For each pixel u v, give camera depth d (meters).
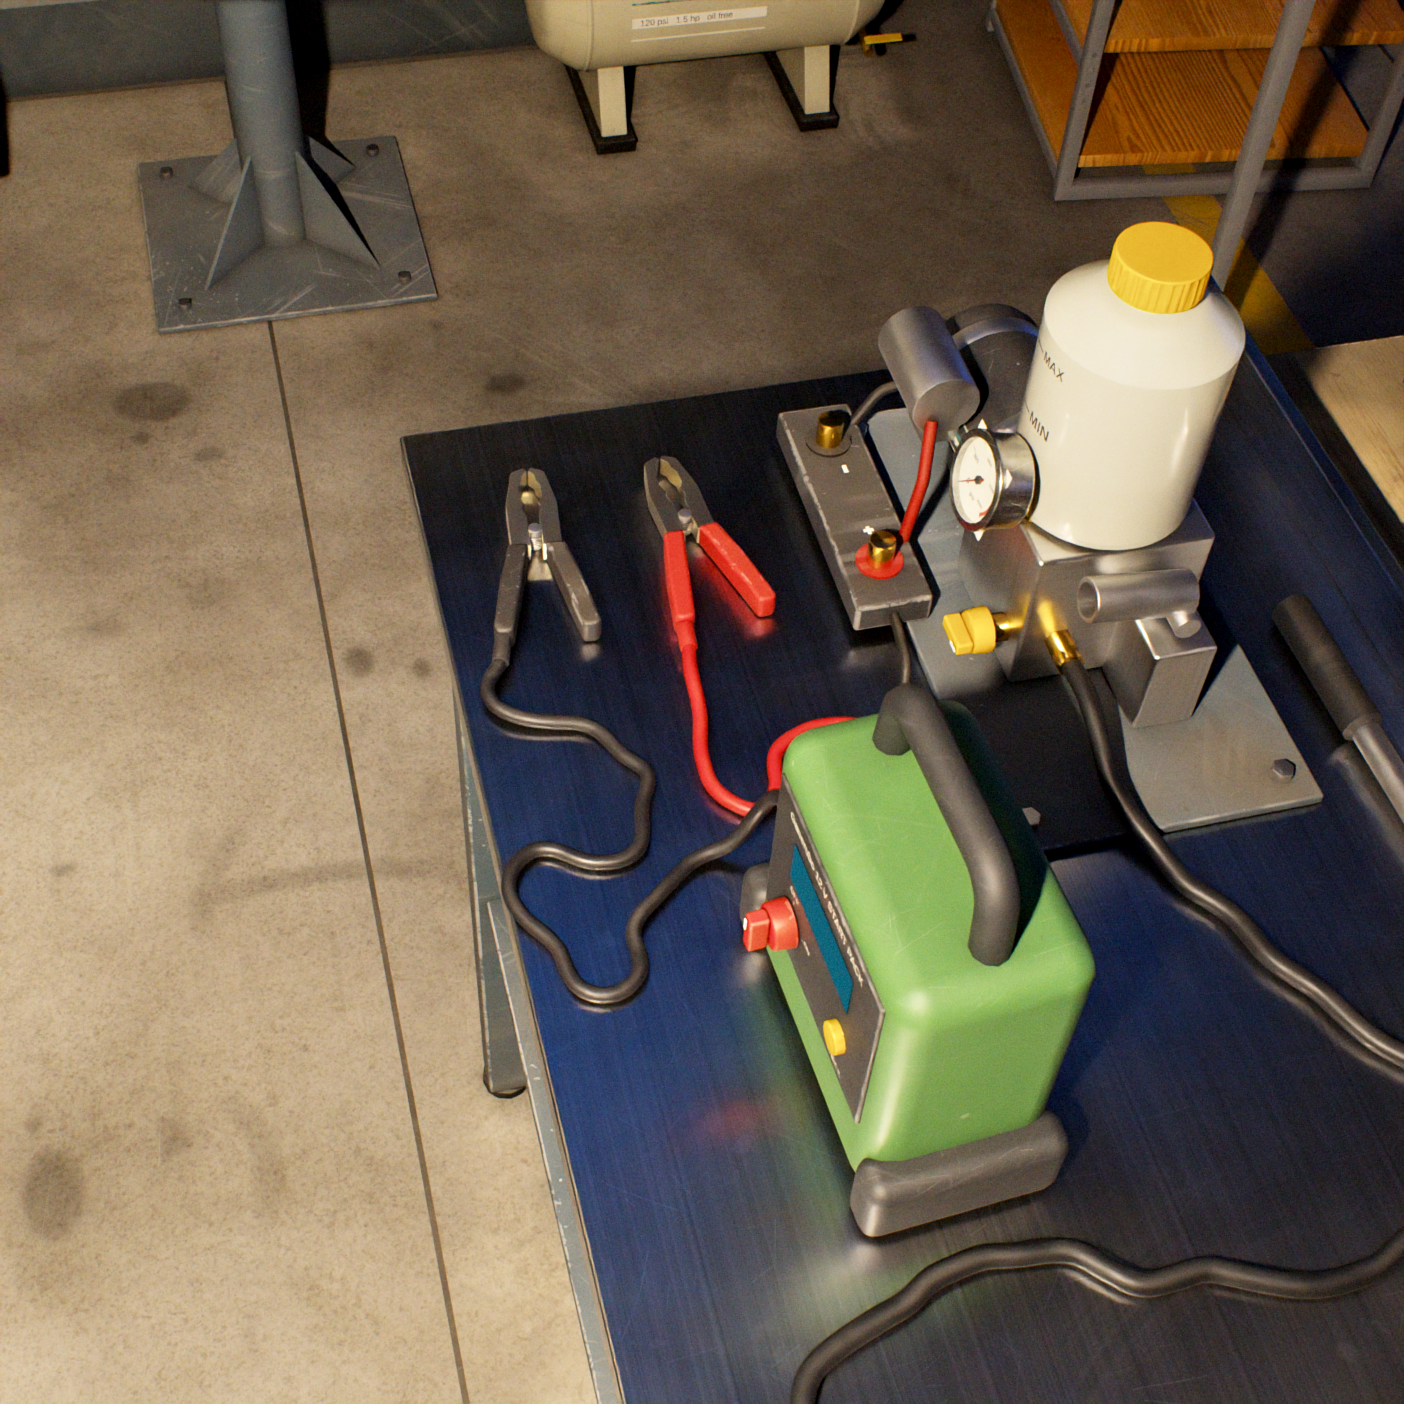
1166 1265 0.965
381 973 2.033
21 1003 1.989
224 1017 1.991
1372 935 1.094
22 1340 1.773
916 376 1.184
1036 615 1.139
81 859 2.103
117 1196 1.864
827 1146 0.996
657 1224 0.964
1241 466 1.330
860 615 1.195
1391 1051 1.035
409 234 2.786
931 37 3.191
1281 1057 1.042
